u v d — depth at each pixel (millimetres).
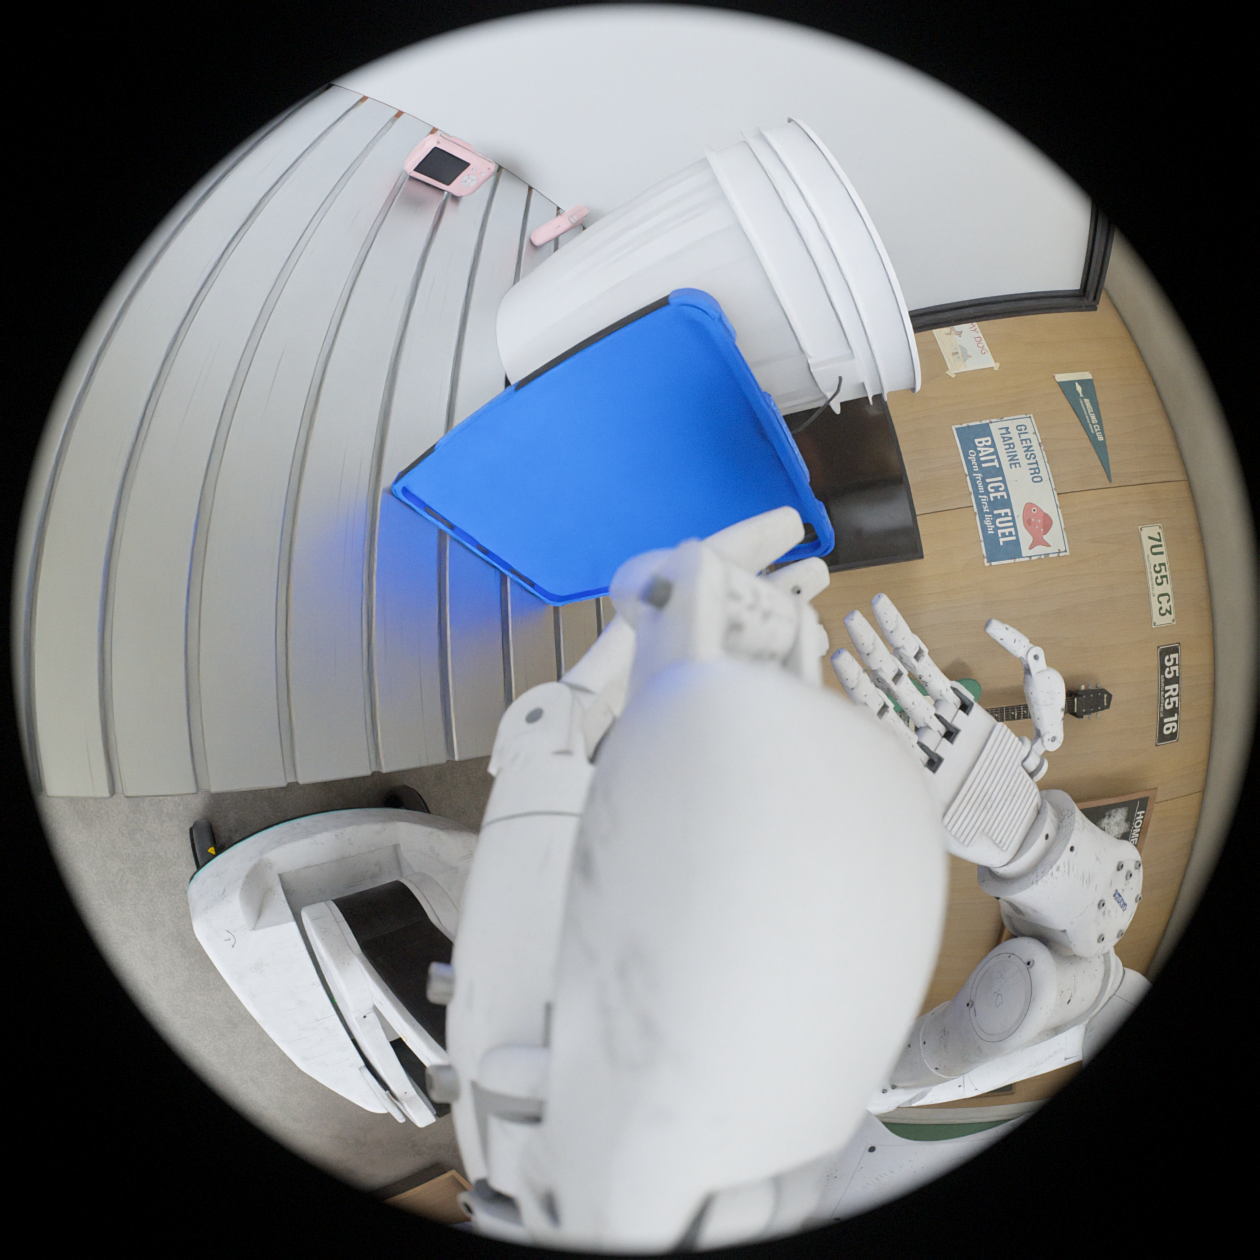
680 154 390
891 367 286
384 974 343
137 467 134
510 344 375
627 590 56
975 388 1233
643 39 181
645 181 443
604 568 356
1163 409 692
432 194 301
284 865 452
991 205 338
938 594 1391
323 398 244
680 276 271
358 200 232
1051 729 180
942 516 1369
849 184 172
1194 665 702
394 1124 562
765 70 219
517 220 410
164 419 145
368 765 259
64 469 85
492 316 379
